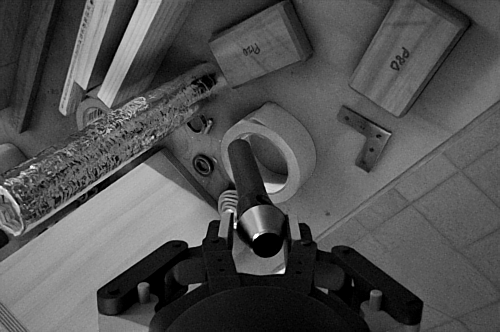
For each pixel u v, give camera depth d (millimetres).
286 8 511
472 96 474
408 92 475
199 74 597
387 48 465
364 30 498
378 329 196
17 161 975
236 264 795
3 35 728
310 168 599
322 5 509
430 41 442
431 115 504
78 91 762
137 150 513
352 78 501
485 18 436
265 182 637
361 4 487
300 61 523
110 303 197
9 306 530
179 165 742
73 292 572
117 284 207
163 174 719
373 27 492
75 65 713
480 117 483
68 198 451
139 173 698
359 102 540
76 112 826
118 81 616
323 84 553
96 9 576
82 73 646
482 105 473
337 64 532
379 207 1604
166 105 544
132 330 196
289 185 590
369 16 489
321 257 248
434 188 1466
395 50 462
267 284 213
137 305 206
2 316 522
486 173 1360
